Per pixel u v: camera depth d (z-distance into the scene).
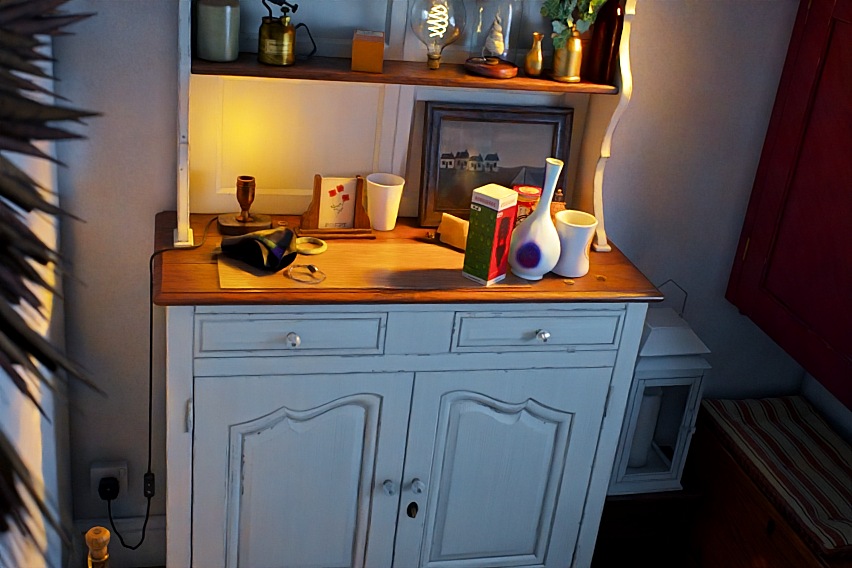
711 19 2.348
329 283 1.966
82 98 2.106
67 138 0.636
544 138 2.319
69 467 2.422
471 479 2.229
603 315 2.117
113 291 2.305
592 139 2.305
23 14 0.671
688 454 2.814
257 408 2.022
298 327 1.963
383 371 2.053
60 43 2.050
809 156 2.358
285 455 2.091
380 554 2.256
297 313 1.953
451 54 2.201
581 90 2.147
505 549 2.340
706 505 2.719
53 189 2.081
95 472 2.459
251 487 2.106
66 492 2.351
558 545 2.366
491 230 1.986
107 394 2.413
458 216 2.309
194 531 2.116
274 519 2.155
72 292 2.284
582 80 2.187
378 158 2.267
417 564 2.294
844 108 2.236
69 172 2.166
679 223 2.569
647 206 2.526
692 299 2.680
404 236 2.235
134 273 2.297
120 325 2.344
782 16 2.385
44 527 1.935
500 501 2.275
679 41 2.354
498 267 2.041
